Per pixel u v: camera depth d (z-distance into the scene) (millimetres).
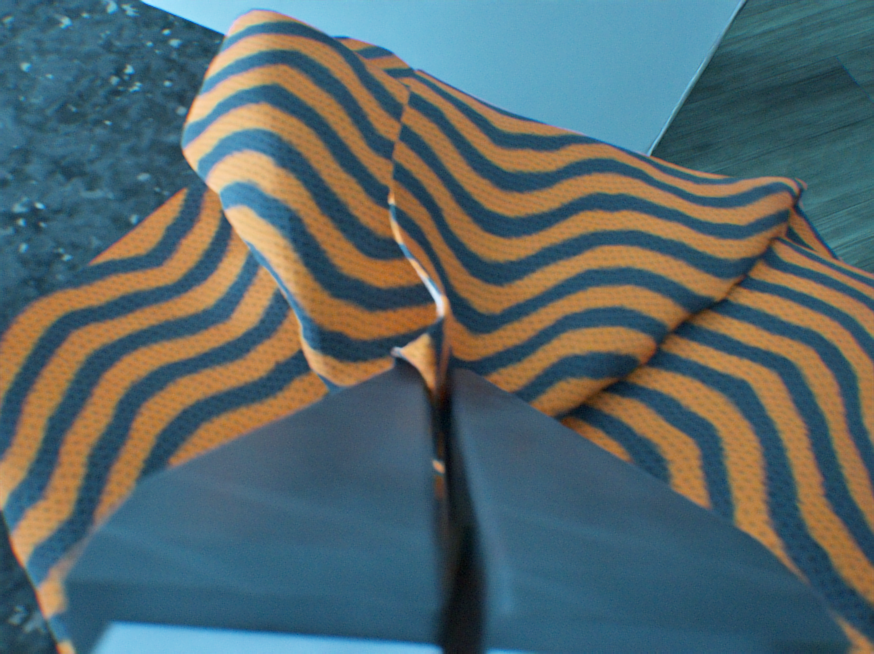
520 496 57
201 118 116
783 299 118
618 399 110
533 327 110
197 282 123
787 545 89
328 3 750
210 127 114
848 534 90
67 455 100
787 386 106
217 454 57
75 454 101
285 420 68
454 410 82
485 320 111
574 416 109
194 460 55
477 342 109
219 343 117
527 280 116
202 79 146
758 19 1450
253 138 108
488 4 787
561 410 101
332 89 116
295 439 63
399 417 74
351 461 59
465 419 76
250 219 105
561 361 104
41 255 127
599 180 129
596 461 68
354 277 107
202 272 125
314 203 105
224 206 111
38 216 130
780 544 89
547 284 115
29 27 149
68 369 109
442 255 110
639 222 124
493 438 71
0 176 133
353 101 117
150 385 112
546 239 121
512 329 110
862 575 88
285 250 103
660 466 98
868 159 1310
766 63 1399
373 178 112
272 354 116
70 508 96
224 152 110
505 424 76
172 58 148
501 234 119
